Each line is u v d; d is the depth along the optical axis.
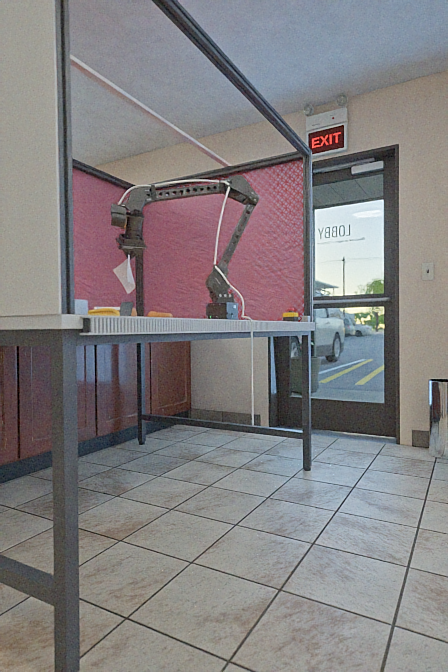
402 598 1.325
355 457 2.764
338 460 2.704
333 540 1.687
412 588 1.375
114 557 1.578
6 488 2.288
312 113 3.281
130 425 3.210
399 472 2.472
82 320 1.026
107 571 1.488
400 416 3.054
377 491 2.191
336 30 2.482
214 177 2.824
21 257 1.029
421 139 2.960
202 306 2.900
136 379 3.279
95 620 1.239
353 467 2.565
